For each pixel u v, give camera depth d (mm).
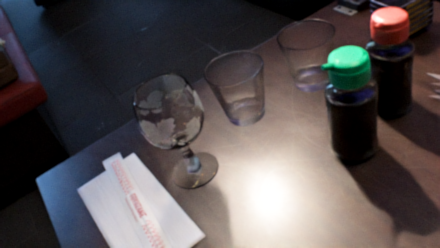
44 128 1673
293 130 583
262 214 488
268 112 626
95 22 3063
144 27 2758
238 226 483
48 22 3355
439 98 557
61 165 653
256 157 561
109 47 2667
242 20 2479
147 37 2628
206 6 2764
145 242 494
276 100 643
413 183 465
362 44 700
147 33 2674
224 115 647
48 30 3210
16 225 1627
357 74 426
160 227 508
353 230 441
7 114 1543
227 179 544
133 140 656
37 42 3079
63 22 3254
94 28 2978
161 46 2484
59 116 2178
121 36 2744
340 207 467
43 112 1869
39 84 1580
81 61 2616
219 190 533
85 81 2397
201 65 2201
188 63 2251
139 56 2458
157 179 576
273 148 566
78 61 2628
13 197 1726
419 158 490
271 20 2390
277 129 593
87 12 3278
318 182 503
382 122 551
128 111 2046
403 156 499
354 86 436
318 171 516
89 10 3301
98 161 638
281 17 2389
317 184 501
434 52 636
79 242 522
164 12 2868
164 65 2301
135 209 535
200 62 2227
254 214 491
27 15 3669
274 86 671
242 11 2572
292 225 466
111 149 652
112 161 623
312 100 622
